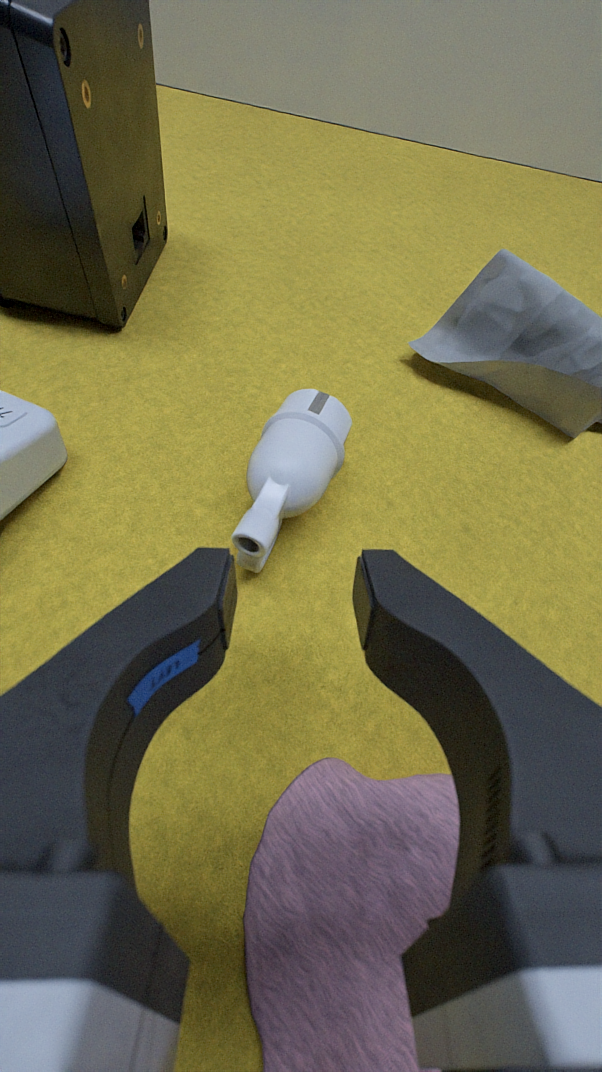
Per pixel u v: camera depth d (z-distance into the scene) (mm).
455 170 342
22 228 163
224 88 336
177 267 237
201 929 112
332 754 135
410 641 73
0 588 145
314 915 114
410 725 143
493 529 185
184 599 76
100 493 166
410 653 74
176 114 319
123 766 63
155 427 185
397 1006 106
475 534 182
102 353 200
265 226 268
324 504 179
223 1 294
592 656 164
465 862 55
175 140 301
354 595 99
